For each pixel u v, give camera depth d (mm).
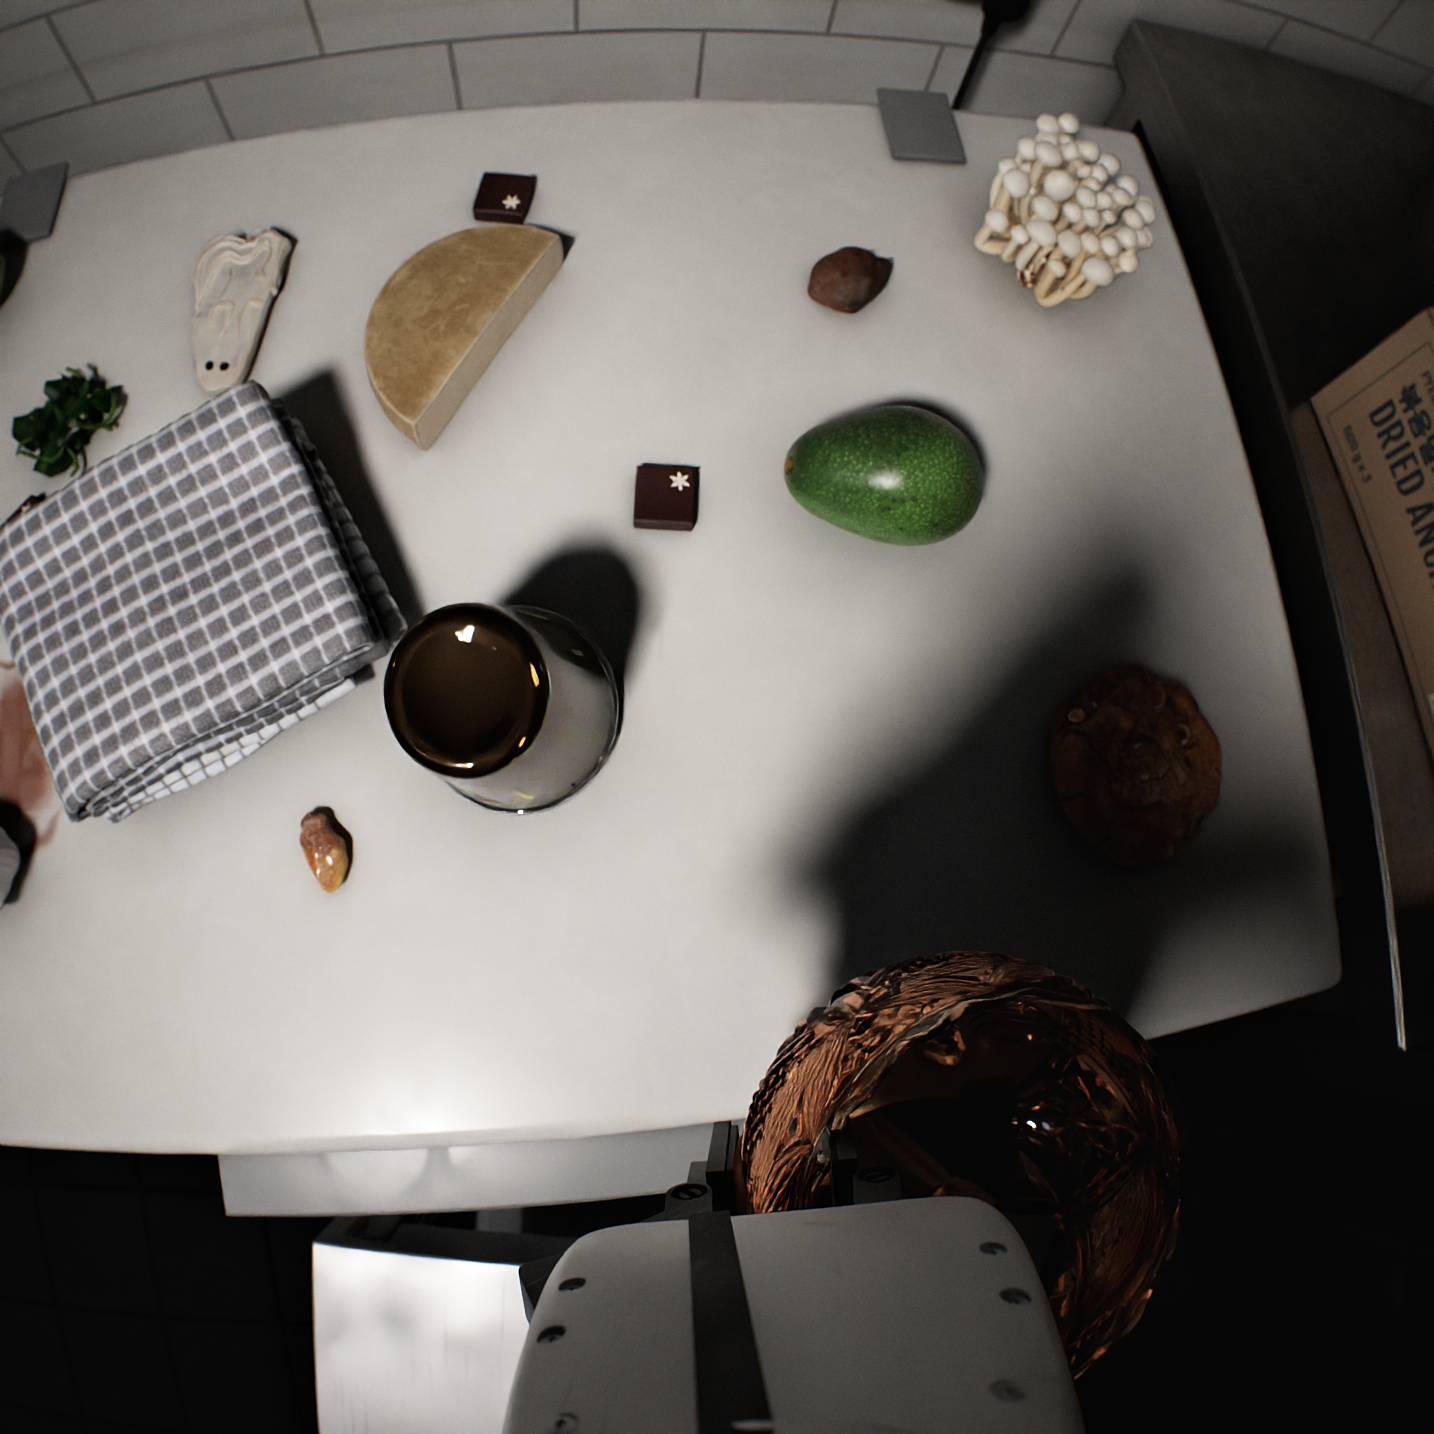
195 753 384
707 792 442
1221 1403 1043
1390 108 631
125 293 463
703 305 496
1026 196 489
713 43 630
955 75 675
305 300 473
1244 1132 928
